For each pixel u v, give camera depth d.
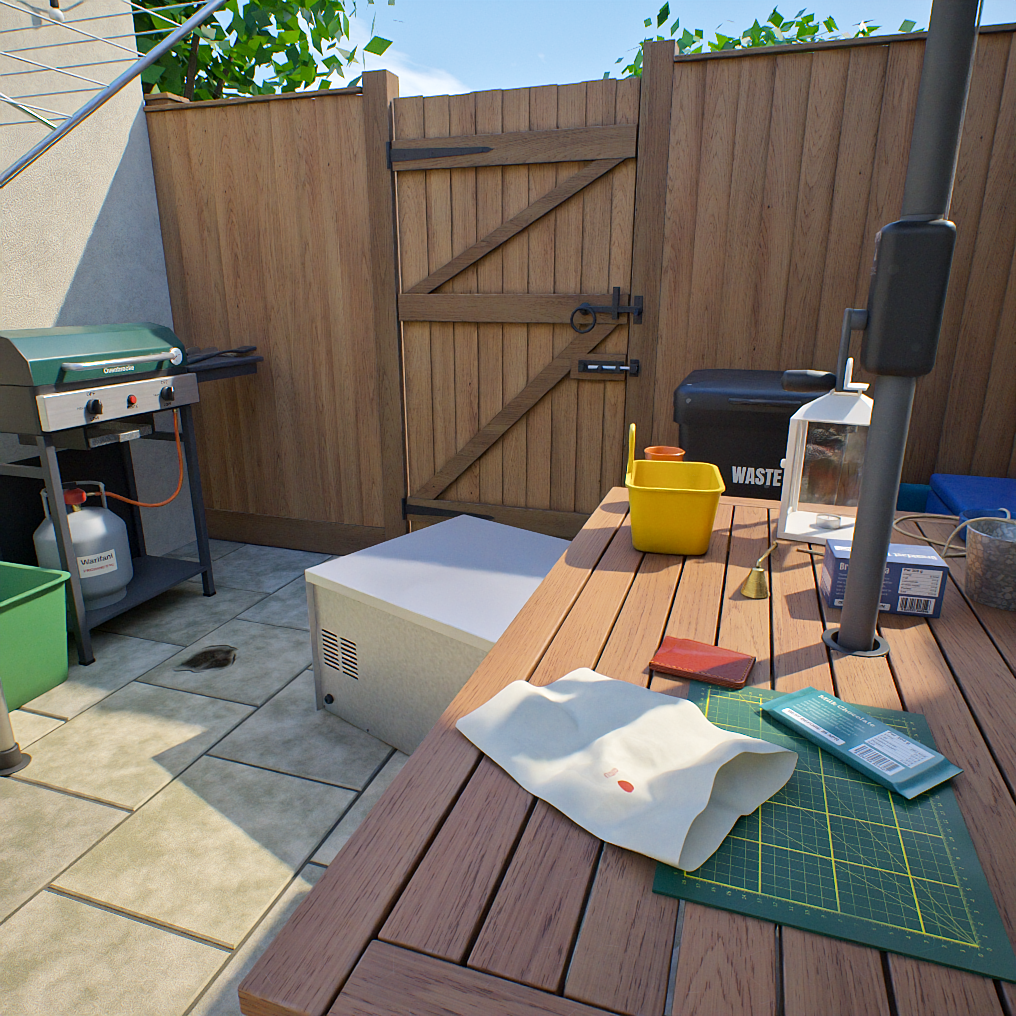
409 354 2.860
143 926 1.346
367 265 2.793
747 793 0.586
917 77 2.088
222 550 3.271
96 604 2.378
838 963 0.447
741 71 2.214
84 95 2.645
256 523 3.304
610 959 0.450
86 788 1.717
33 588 2.176
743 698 0.731
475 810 0.578
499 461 2.859
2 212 2.403
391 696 1.803
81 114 1.518
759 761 0.631
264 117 2.757
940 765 0.614
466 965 0.463
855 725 0.668
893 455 0.766
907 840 0.543
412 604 1.675
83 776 1.759
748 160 2.279
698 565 1.087
